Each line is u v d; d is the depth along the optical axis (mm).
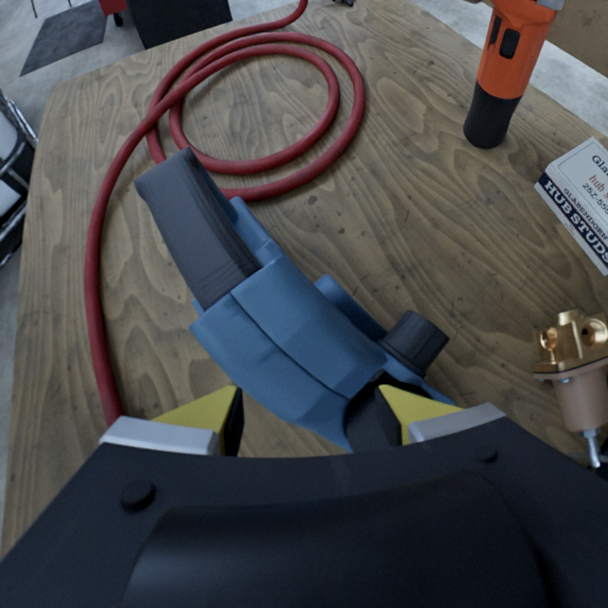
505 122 347
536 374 153
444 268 249
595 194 270
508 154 367
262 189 278
